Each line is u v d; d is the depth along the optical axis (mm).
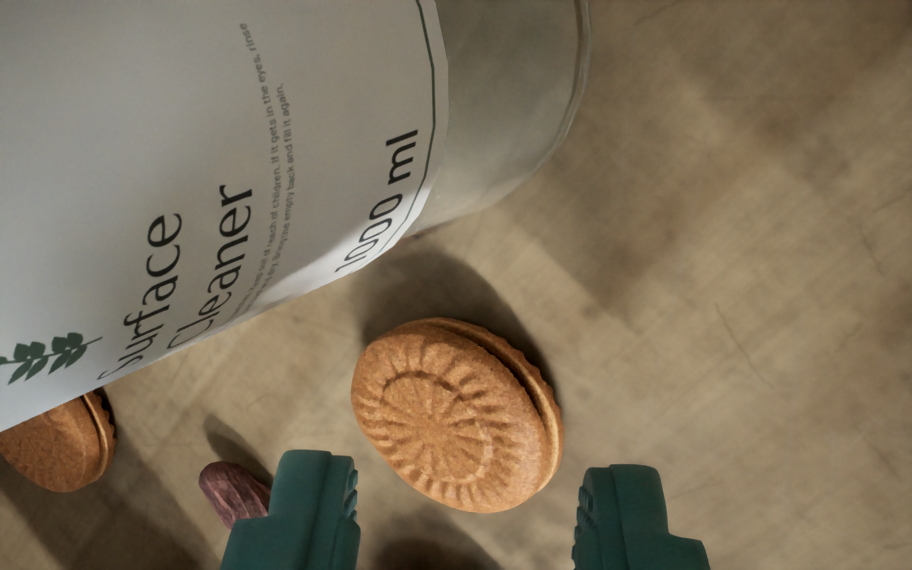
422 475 293
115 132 169
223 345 339
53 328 173
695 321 253
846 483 248
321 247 210
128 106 170
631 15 234
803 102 222
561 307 270
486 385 270
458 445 281
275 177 190
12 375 174
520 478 276
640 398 268
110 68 168
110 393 377
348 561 199
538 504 297
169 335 198
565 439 284
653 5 231
